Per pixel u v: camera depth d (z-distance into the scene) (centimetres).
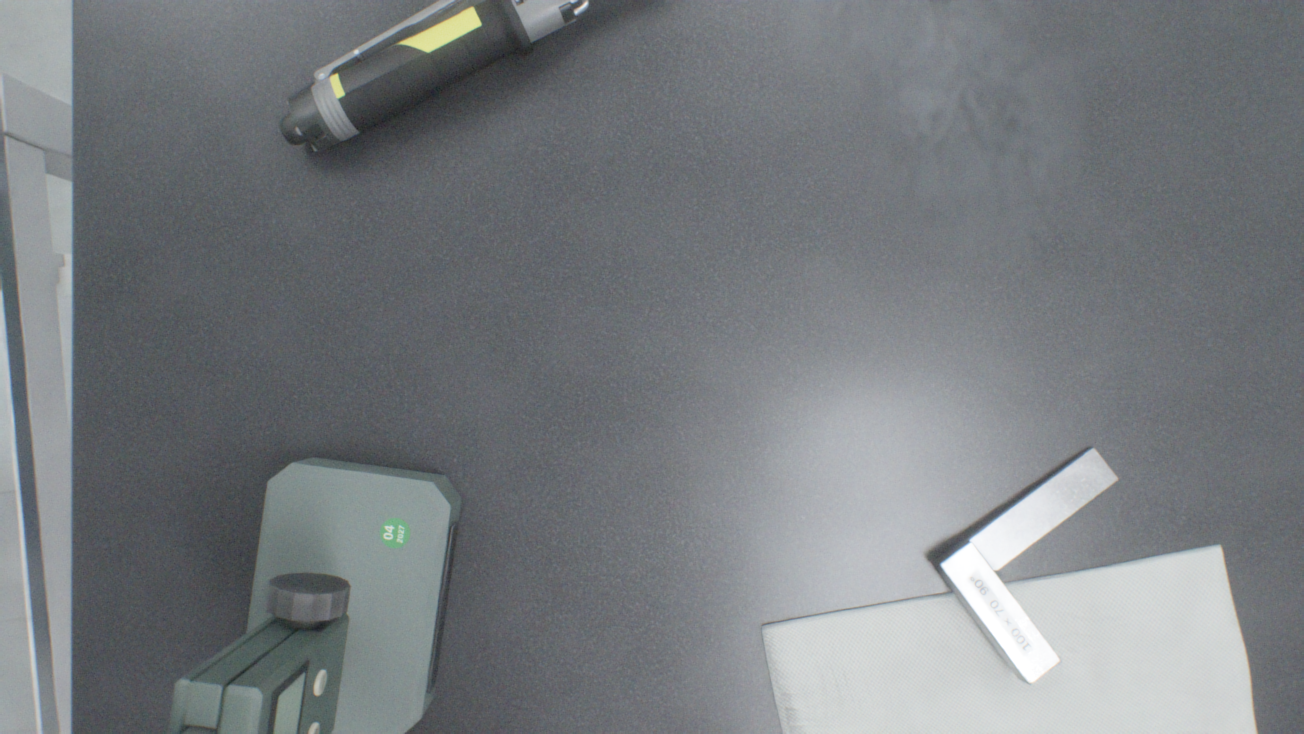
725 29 41.6
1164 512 41.7
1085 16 41.8
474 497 41.3
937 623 41.3
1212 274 41.8
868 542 41.5
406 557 37.8
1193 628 41.3
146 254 41.1
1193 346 41.8
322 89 38.9
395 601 37.8
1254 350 41.8
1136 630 41.4
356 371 41.2
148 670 41.0
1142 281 41.8
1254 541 41.8
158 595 41.1
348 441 41.2
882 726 41.2
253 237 41.2
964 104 41.7
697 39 41.6
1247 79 41.9
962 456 41.6
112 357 41.1
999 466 41.6
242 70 41.3
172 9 41.2
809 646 41.2
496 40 38.8
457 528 40.0
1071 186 41.8
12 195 51.5
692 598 41.4
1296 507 41.8
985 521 41.6
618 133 41.5
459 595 41.2
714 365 41.5
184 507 41.1
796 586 41.5
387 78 38.7
